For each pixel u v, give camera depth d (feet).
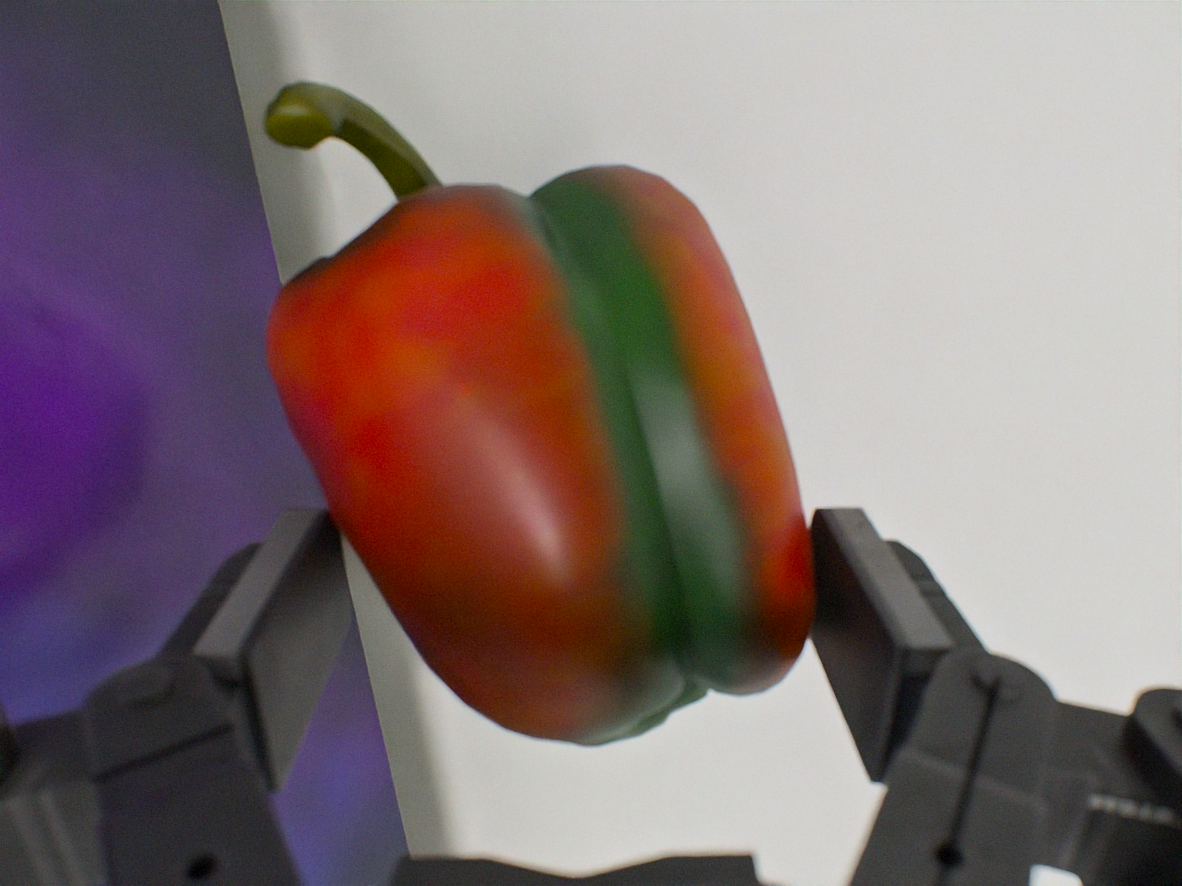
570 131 0.848
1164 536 0.599
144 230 0.682
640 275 0.361
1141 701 0.279
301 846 0.788
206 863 0.205
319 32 1.062
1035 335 0.621
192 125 0.712
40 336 0.624
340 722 0.822
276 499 0.770
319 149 1.120
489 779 1.220
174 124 0.700
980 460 0.668
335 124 0.351
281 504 0.774
